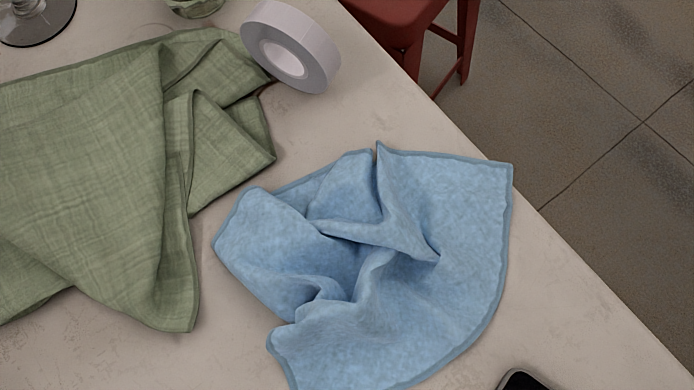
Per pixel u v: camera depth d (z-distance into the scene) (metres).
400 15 0.747
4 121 0.386
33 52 0.408
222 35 0.390
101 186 0.340
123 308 0.311
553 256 0.324
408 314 0.312
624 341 0.304
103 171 0.345
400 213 0.304
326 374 0.308
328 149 0.361
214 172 0.352
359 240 0.303
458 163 0.349
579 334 0.307
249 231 0.322
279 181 0.355
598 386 0.297
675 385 0.294
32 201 0.326
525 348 0.306
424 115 0.365
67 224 0.324
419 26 0.765
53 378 0.319
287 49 0.328
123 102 0.362
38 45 0.410
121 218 0.330
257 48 0.351
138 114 0.357
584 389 0.297
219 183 0.346
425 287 0.321
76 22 0.415
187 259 0.335
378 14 0.749
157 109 0.359
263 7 0.322
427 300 0.308
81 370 0.320
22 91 0.392
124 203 0.333
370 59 0.384
